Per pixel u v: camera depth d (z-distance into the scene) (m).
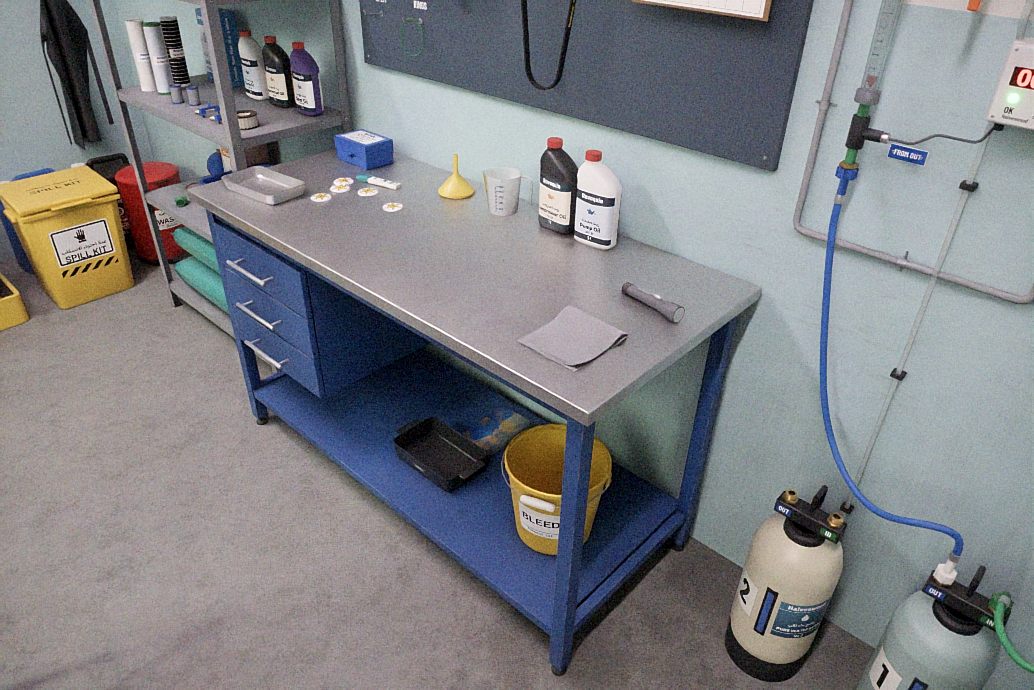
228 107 2.164
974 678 1.383
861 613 1.845
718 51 1.498
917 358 1.485
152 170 3.415
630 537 1.958
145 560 2.052
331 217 1.941
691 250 1.767
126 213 3.476
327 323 2.004
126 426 2.545
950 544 1.597
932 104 1.282
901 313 1.472
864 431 1.636
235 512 2.216
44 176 3.212
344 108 2.467
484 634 1.878
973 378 1.422
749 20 1.428
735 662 1.813
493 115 2.045
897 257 1.421
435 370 2.596
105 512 2.201
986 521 1.518
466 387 2.514
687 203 1.721
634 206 1.833
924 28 1.244
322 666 1.791
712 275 1.701
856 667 1.813
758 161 1.535
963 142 1.272
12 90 3.336
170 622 1.884
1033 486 1.422
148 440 2.485
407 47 2.148
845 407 1.646
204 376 2.806
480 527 1.978
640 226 1.845
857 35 1.322
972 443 1.475
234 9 2.766
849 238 1.485
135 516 2.191
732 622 1.796
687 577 2.045
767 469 1.873
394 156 2.365
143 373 2.814
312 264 1.739
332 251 1.768
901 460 1.601
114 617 1.891
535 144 1.980
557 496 1.732
